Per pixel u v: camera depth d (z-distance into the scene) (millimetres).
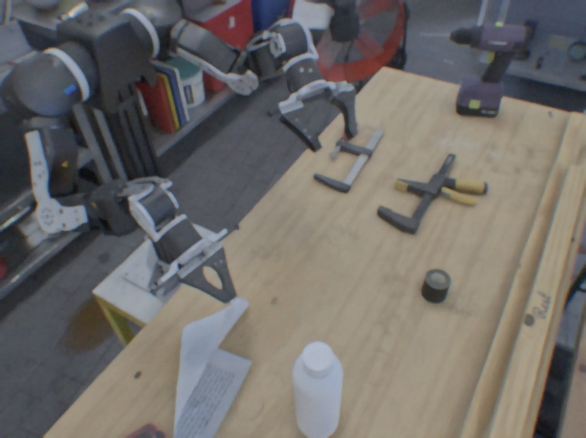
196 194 2370
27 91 788
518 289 925
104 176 2069
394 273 996
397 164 1243
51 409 1632
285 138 2670
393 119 1385
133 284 1405
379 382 832
